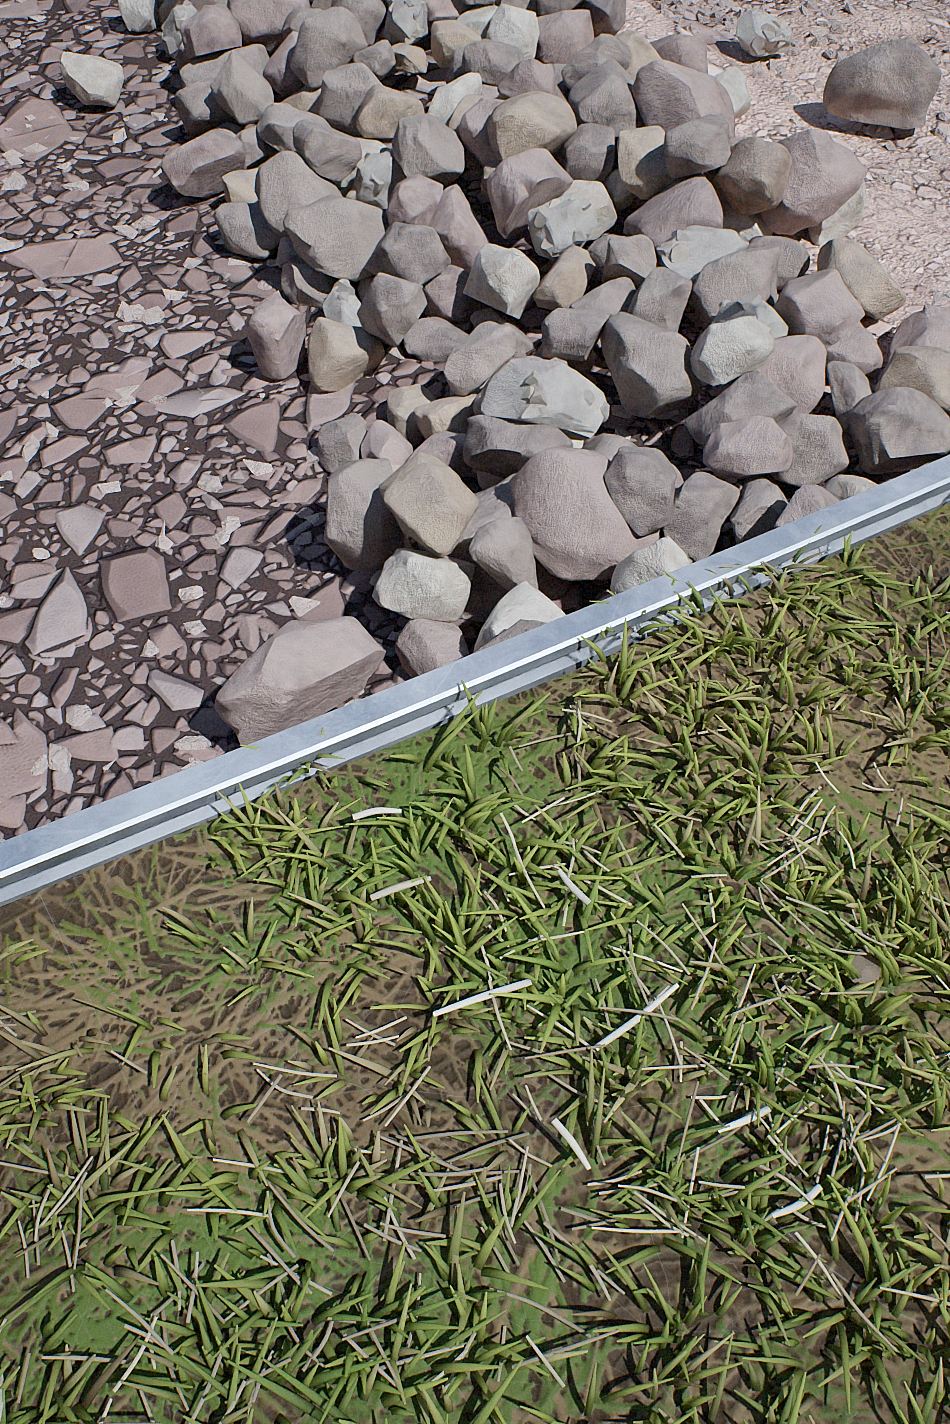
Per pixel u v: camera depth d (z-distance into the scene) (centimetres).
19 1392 25.8
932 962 32.4
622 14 83.9
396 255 65.2
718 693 38.3
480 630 55.0
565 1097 30.8
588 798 36.1
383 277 62.1
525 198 65.5
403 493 51.5
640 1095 30.8
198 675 54.4
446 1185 29.4
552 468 51.7
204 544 59.1
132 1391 26.4
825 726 38.2
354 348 64.1
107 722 53.1
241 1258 28.2
